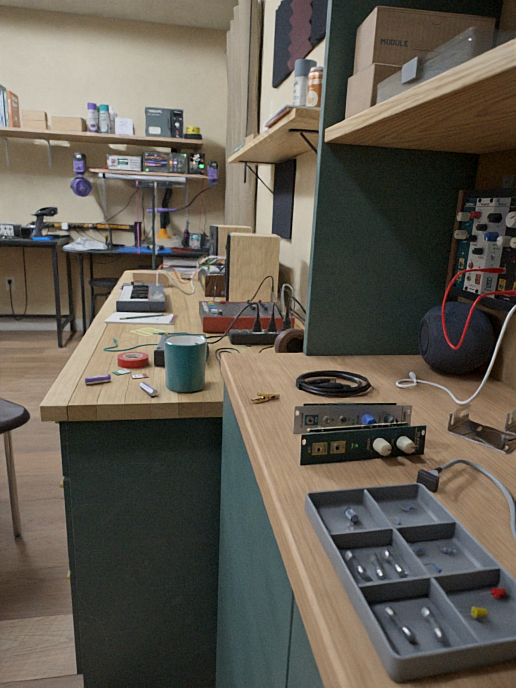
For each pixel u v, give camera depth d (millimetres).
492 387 684
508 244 617
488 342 685
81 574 978
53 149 3875
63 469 930
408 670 243
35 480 1962
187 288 2133
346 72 686
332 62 679
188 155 4063
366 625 271
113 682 1064
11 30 3614
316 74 1244
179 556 1007
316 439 449
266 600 454
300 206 1847
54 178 3933
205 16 3604
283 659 387
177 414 900
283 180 2024
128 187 4048
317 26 1554
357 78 635
